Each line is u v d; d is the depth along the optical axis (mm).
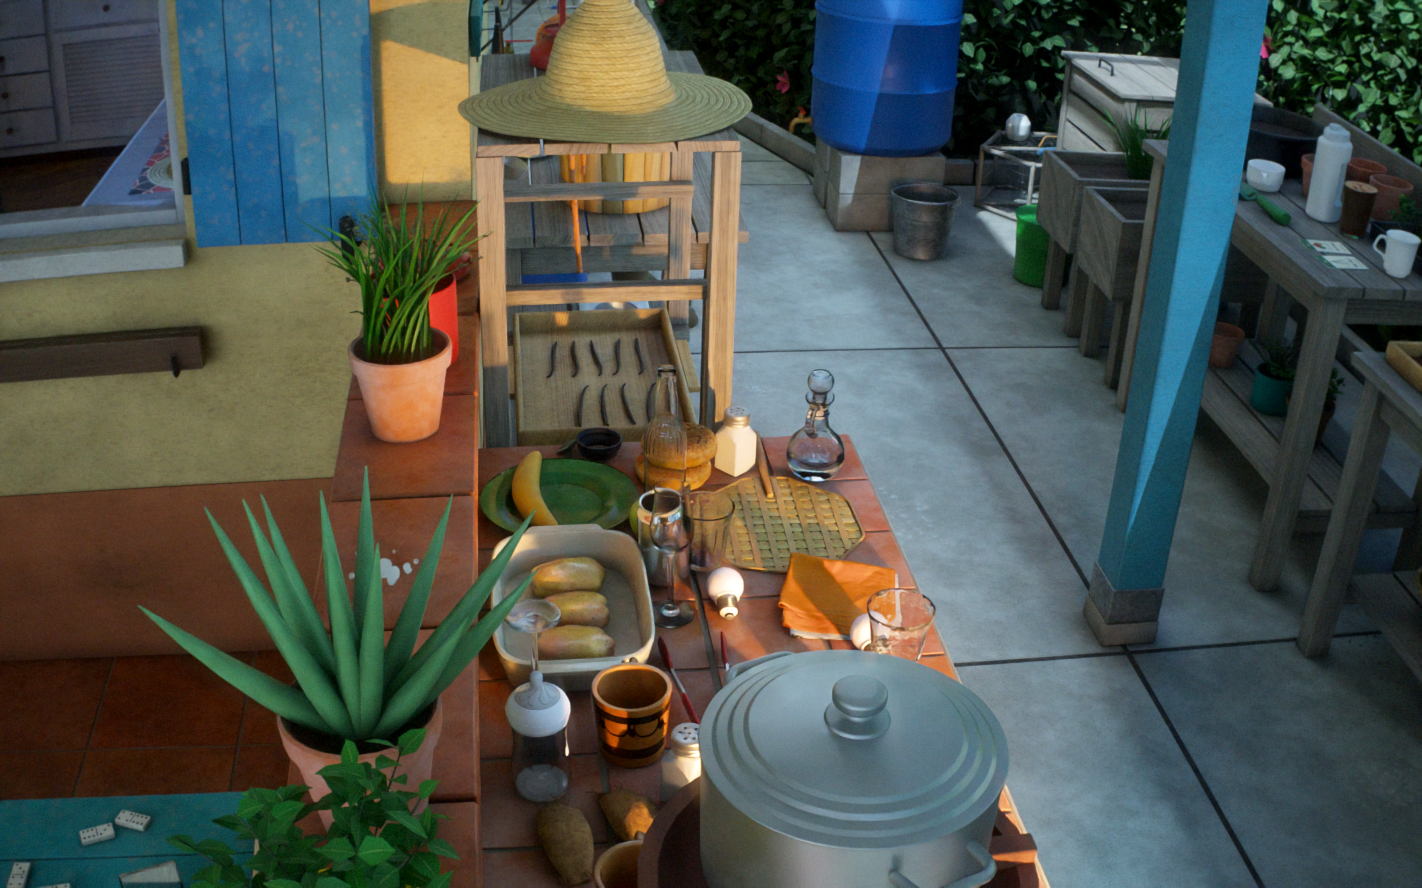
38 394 2750
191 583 3036
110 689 3002
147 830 1871
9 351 2630
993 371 4505
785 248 5312
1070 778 2913
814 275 5100
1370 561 3664
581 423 2524
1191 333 2904
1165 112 4774
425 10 2492
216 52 2392
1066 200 4546
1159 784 2903
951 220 5231
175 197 2666
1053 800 2856
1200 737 3034
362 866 921
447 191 2683
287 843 994
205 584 3043
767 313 4797
